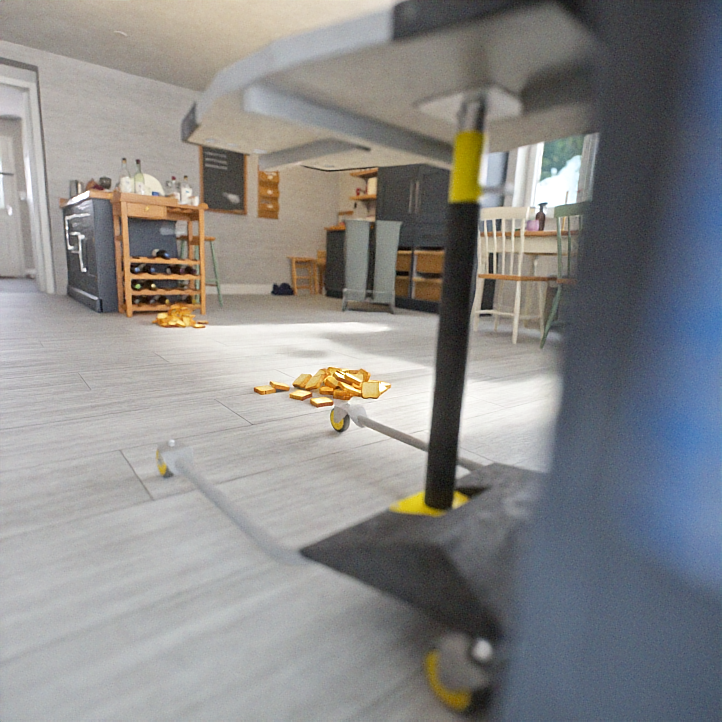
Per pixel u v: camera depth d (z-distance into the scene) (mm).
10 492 958
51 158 4673
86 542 808
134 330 2964
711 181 94
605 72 157
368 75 574
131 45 4258
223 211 5759
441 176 4558
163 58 4510
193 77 4960
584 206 166
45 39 4221
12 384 1697
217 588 712
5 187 7075
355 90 627
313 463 1163
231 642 614
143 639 612
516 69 536
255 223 6116
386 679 571
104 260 3656
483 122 654
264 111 636
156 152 5242
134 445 1218
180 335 2866
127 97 4972
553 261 4362
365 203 6387
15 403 1496
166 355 2294
